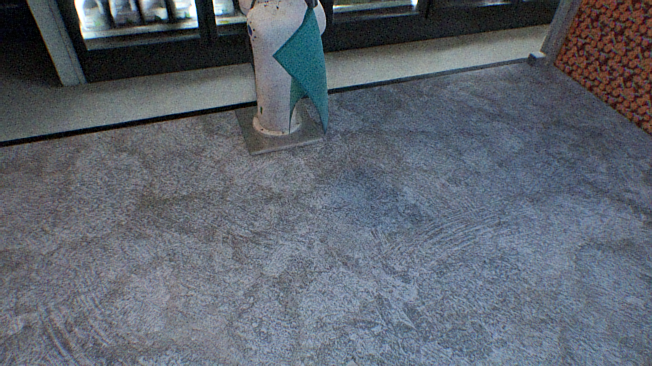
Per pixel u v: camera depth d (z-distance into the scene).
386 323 0.776
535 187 1.034
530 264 0.877
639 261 0.891
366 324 0.774
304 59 0.760
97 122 2.567
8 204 0.944
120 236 0.893
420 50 3.313
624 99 1.242
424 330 0.769
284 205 0.968
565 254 0.897
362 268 0.857
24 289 0.801
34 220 0.916
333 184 1.020
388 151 1.110
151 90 2.819
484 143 1.145
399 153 1.106
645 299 0.829
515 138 1.164
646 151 1.143
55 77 2.889
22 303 0.782
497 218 0.961
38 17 2.508
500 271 0.863
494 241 0.915
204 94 2.807
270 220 0.936
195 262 0.854
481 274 0.856
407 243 0.904
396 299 0.811
